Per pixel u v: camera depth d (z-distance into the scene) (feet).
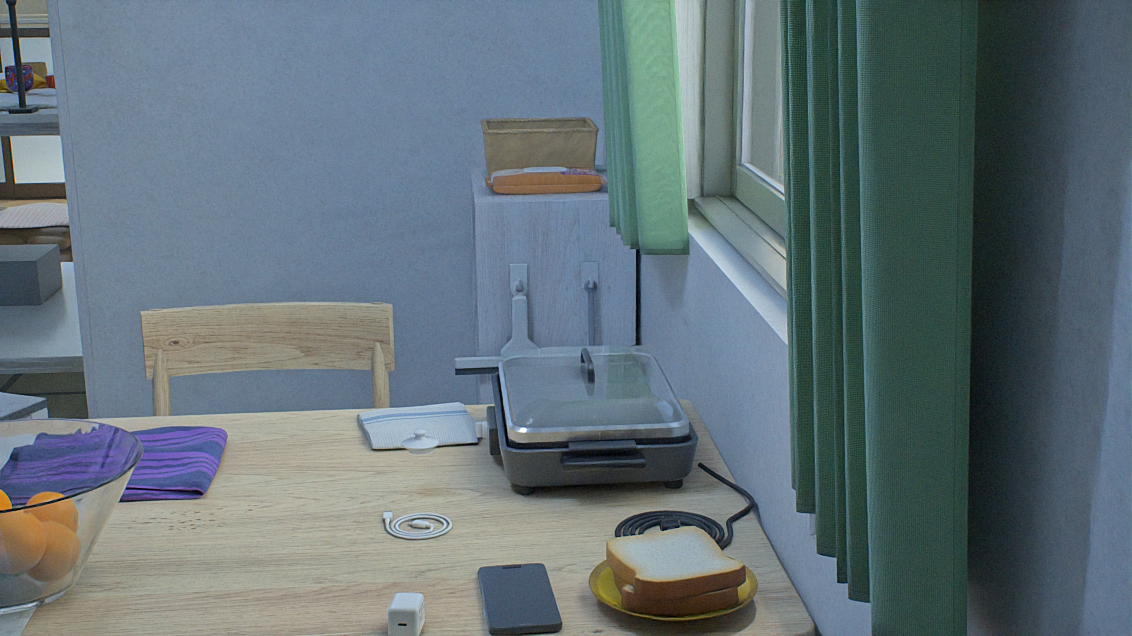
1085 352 2.694
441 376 10.977
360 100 10.402
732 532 5.303
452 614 4.715
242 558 5.159
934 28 2.766
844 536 3.447
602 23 7.543
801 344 3.748
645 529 5.360
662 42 6.845
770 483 5.385
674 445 5.661
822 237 3.393
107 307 10.620
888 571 3.089
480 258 8.613
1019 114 2.966
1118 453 2.576
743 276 6.078
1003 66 3.043
